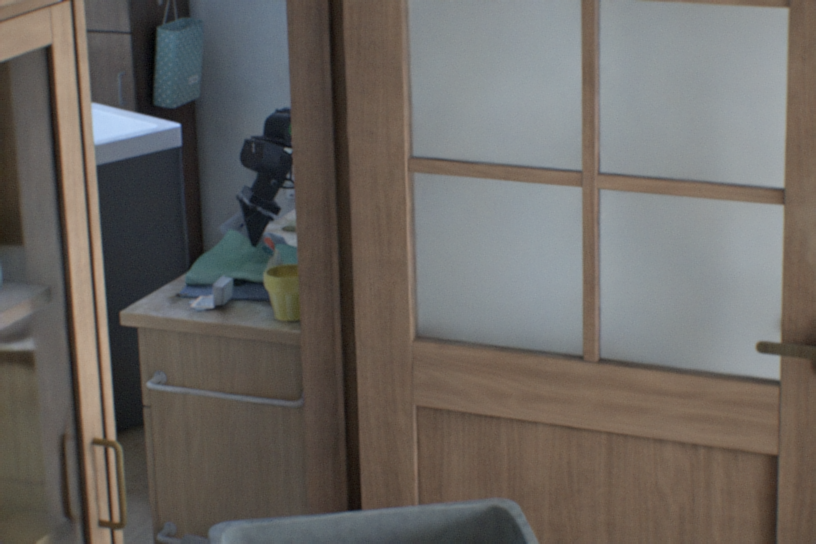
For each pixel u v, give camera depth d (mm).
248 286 4613
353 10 3885
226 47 7525
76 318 2527
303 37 3991
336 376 4172
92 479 2594
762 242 3695
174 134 6259
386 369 4069
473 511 3566
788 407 3742
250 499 4504
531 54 3779
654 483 3907
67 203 2485
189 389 4415
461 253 3949
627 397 3869
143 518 5731
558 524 4017
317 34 3978
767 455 3797
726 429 3804
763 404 3761
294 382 4379
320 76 4001
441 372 4019
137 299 6291
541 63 3775
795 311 3687
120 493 2591
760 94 3622
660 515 3920
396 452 4111
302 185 4081
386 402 4089
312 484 4265
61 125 2458
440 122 3892
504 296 3936
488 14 3792
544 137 3813
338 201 4053
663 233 3768
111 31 7214
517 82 3805
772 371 3754
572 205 3827
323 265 4113
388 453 4120
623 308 3841
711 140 3682
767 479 3810
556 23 3742
